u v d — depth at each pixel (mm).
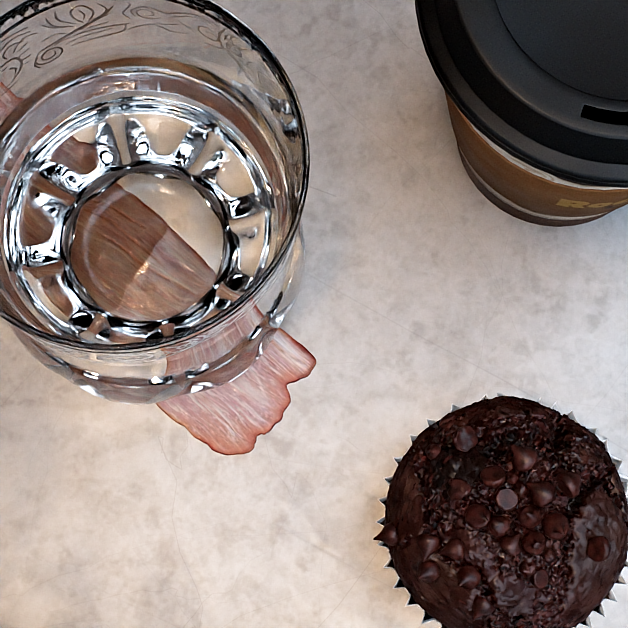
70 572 458
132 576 458
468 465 418
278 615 457
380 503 461
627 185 368
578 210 431
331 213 474
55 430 465
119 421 465
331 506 461
